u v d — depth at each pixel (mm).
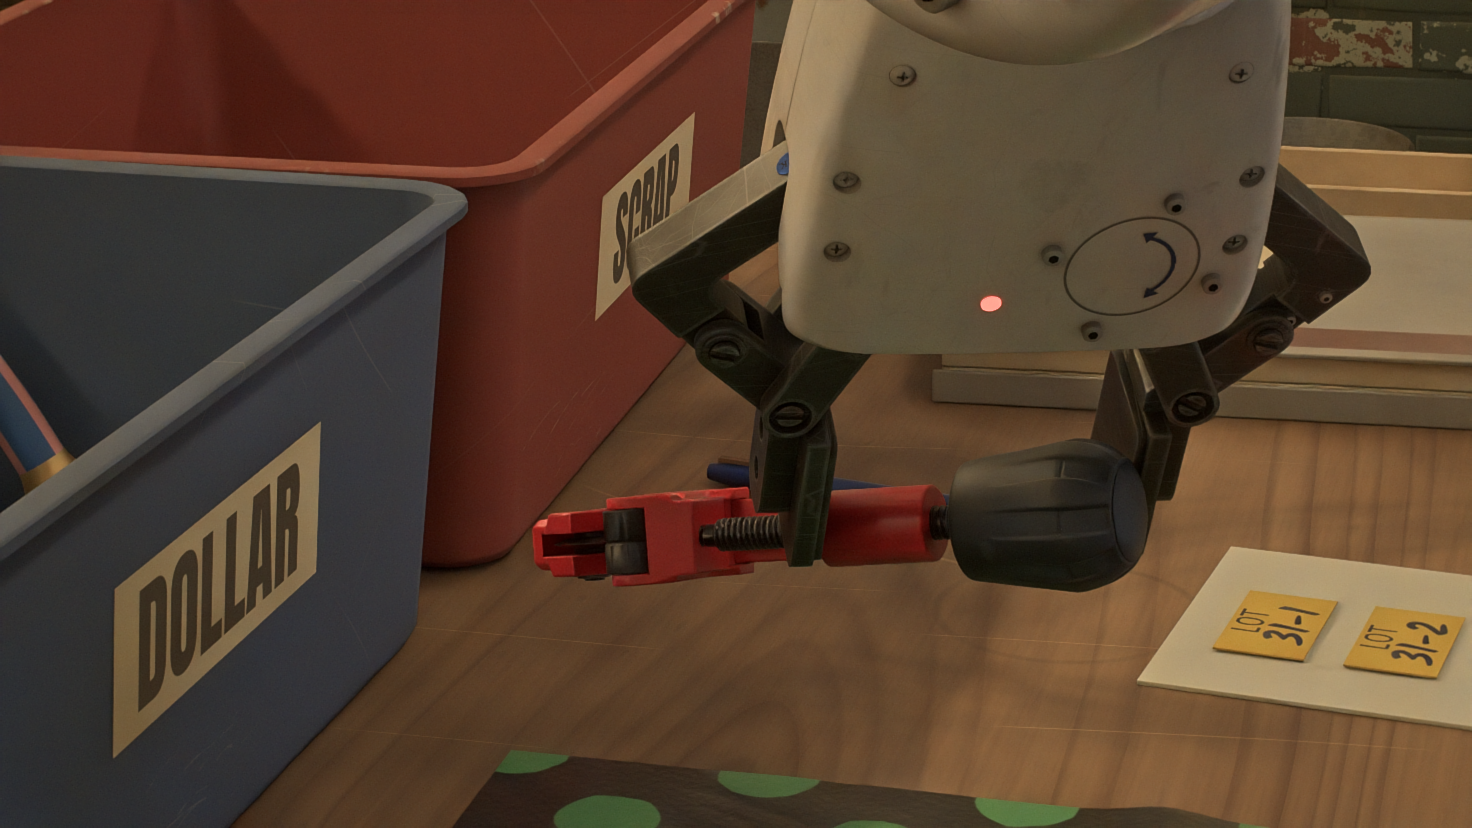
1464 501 1142
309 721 948
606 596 1068
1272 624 1030
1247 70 645
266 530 889
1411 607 1046
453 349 1054
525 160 1040
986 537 723
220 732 882
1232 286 687
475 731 968
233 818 903
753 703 985
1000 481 723
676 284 687
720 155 1322
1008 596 1064
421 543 1022
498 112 1395
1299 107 4342
